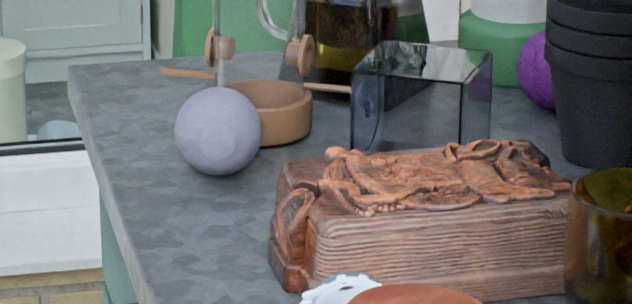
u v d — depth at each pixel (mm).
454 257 1028
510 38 1395
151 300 1043
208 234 1133
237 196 1194
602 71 1199
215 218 1158
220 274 1075
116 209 1182
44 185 1928
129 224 1147
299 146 1285
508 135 1308
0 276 1883
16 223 1914
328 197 1044
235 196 1194
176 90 1403
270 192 1201
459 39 1435
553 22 1227
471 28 1413
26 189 1925
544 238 1038
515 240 1034
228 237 1128
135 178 1224
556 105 1250
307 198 1052
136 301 1293
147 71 1449
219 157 1195
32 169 1919
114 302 1443
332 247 1009
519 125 1329
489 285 1035
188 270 1080
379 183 1056
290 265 1046
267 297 1045
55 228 1909
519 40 1394
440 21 1969
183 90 1403
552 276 1043
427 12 1962
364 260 1015
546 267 1043
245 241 1123
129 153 1270
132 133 1309
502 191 1043
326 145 1287
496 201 1036
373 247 1014
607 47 1192
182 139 1204
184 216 1161
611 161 1234
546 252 1041
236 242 1121
